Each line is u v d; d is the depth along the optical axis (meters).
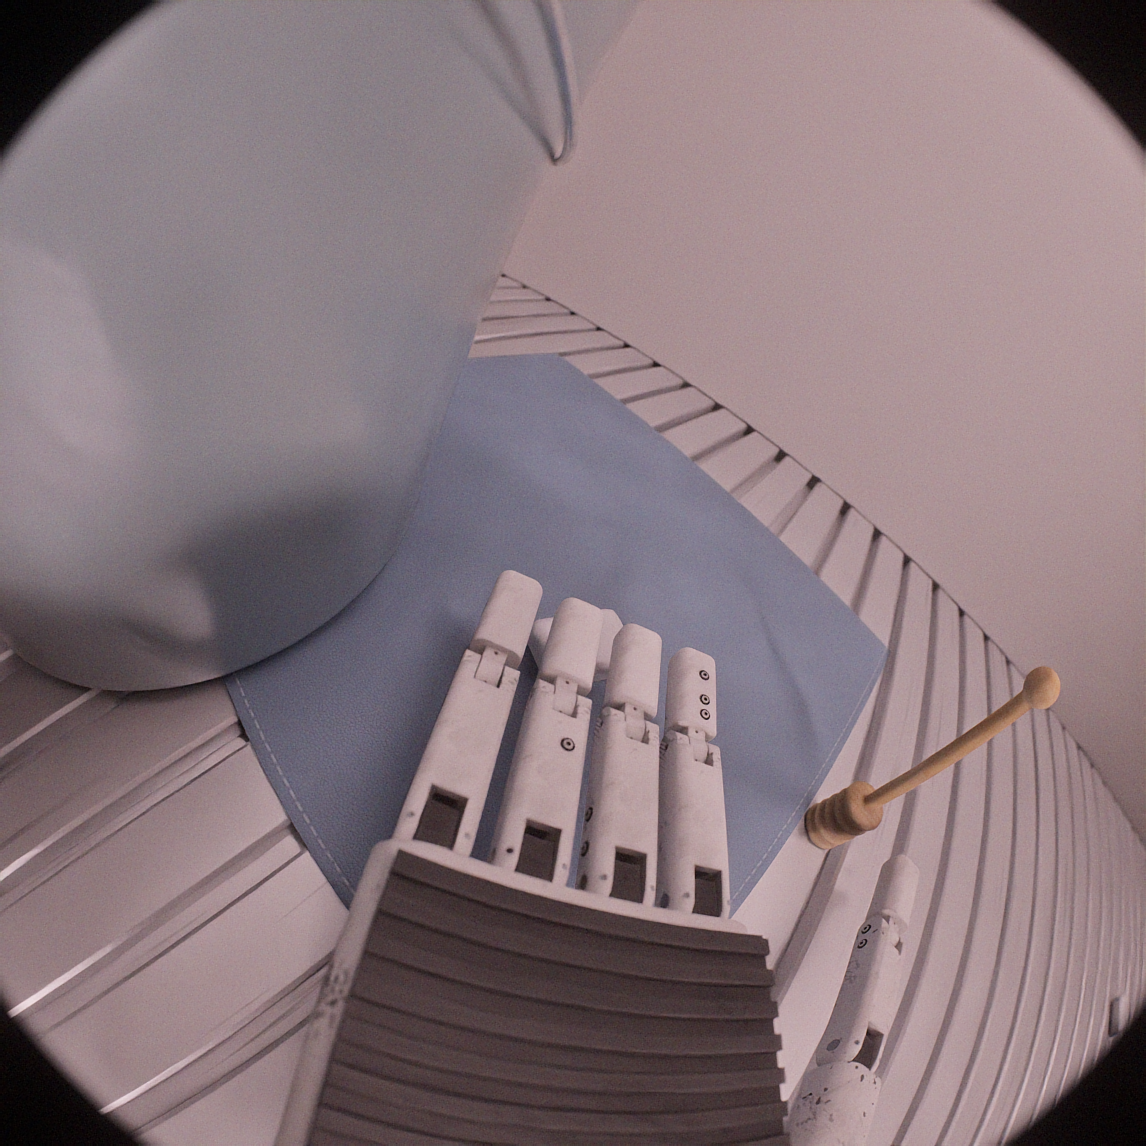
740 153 0.304
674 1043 0.054
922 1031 0.111
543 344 0.384
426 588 0.182
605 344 0.434
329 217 0.054
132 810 0.101
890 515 0.373
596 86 0.330
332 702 0.141
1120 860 0.220
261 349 0.063
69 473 0.052
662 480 0.292
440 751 0.097
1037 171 0.165
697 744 0.131
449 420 0.260
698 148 0.321
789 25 0.207
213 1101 0.050
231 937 0.086
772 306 0.359
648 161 0.351
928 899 0.158
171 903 0.084
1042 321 0.225
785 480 0.369
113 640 0.085
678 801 0.114
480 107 0.056
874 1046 0.070
